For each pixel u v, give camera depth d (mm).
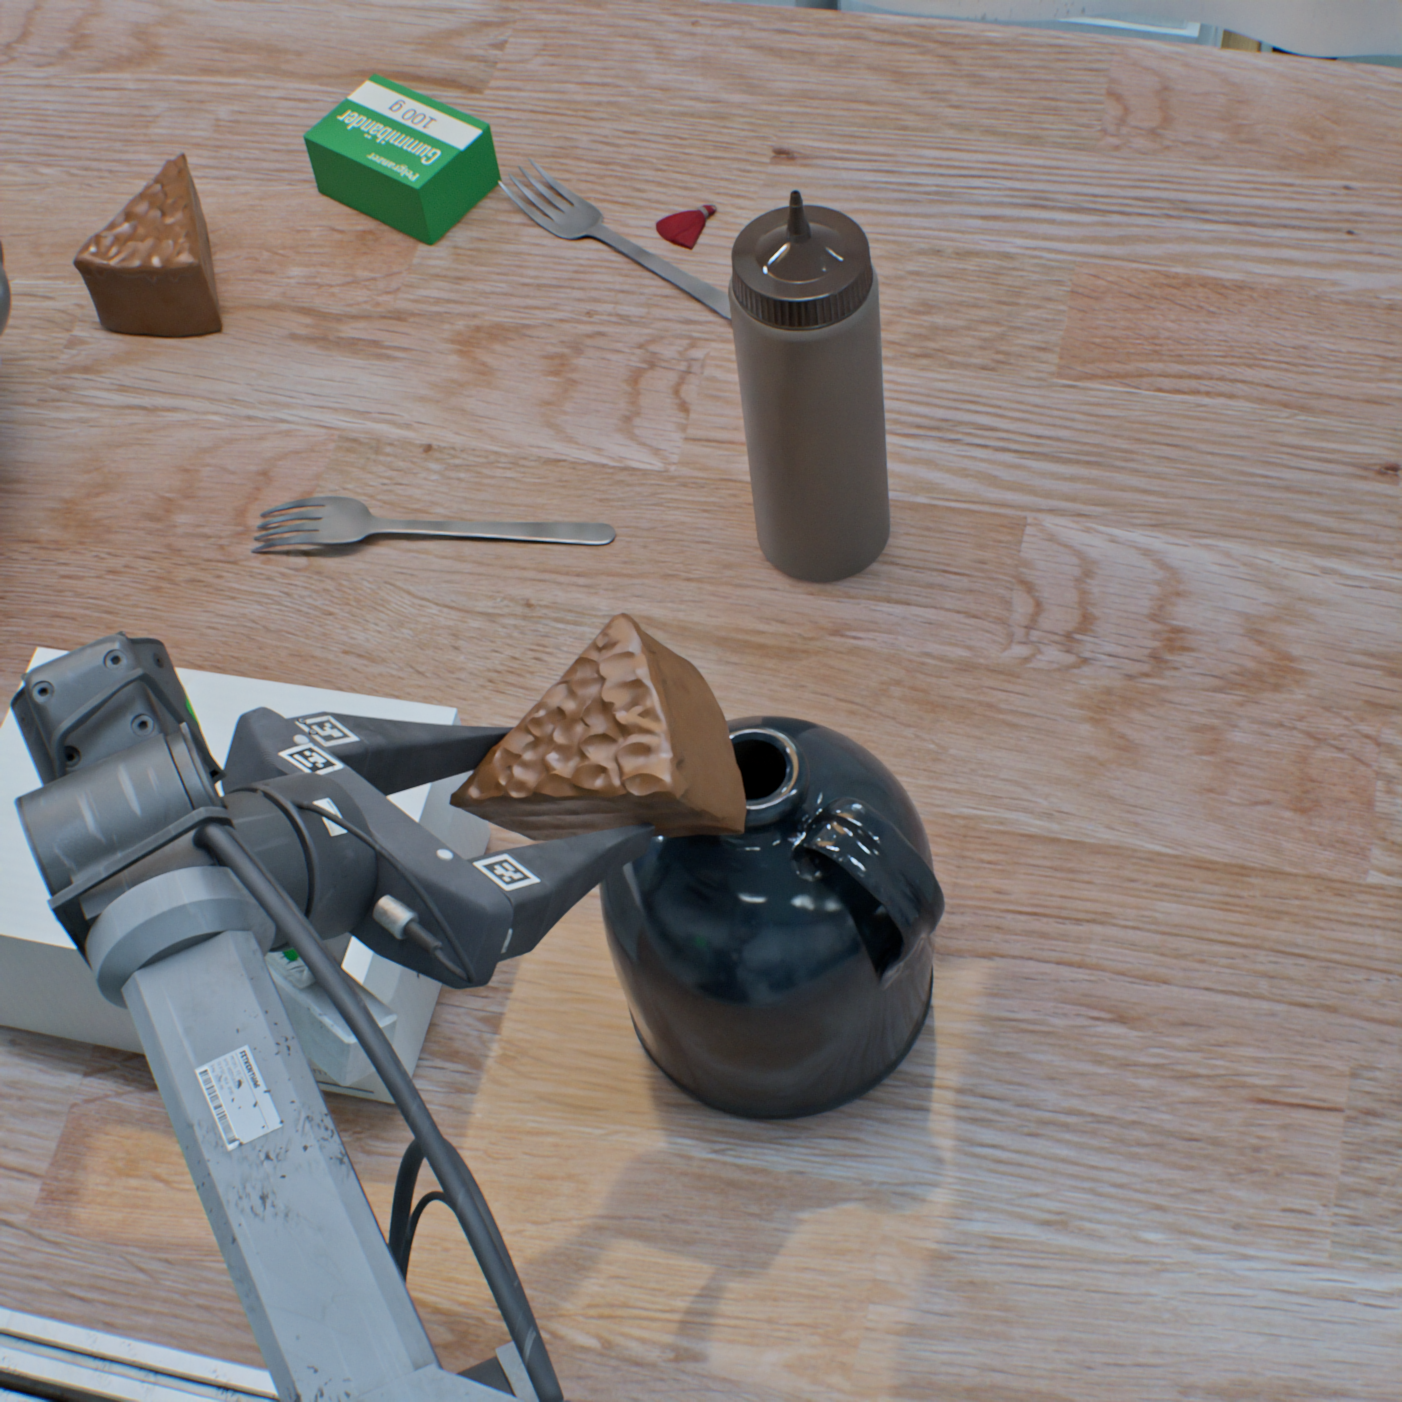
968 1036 1127
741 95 1521
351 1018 641
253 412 1400
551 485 1345
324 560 1329
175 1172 1123
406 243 1470
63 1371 1037
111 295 1419
